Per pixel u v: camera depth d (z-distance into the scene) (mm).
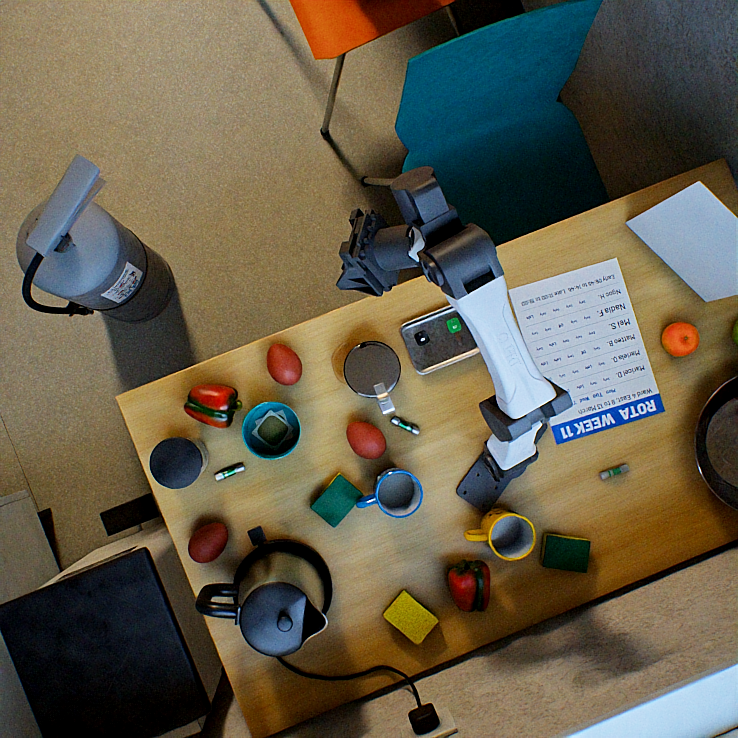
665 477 1512
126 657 1549
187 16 2244
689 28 1522
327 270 2239
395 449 1492
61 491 2190
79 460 2194
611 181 2083
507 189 1817
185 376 1479
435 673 1490
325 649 1475
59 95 2222
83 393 2200
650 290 1522
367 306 1498
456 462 1496
